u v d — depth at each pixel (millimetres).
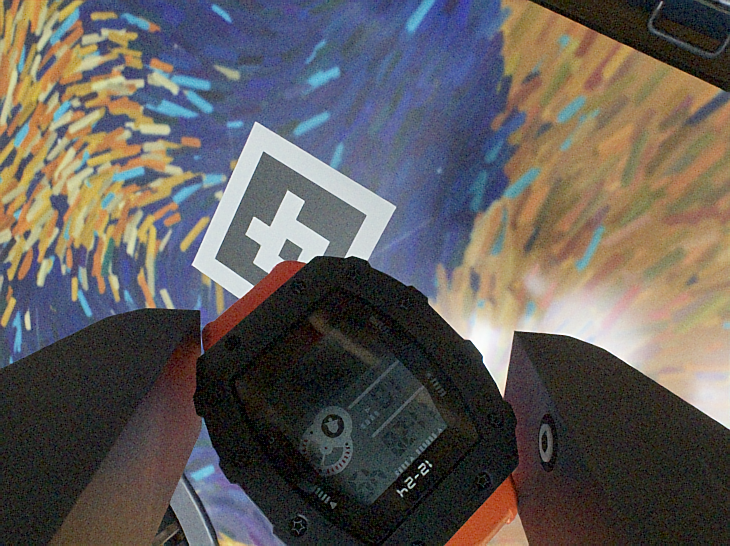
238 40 259
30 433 76
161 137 279
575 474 81
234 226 271
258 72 258
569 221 220
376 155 243
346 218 251
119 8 279
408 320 103
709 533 67
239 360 101
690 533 67
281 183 260
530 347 109
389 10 234
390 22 235
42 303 319
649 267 212
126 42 280
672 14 670
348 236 252
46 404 82
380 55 238
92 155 295
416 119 236
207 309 282
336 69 245
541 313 228
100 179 295
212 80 266
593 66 211
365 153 245
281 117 256
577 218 219
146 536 90
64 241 308
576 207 219
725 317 206
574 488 81
